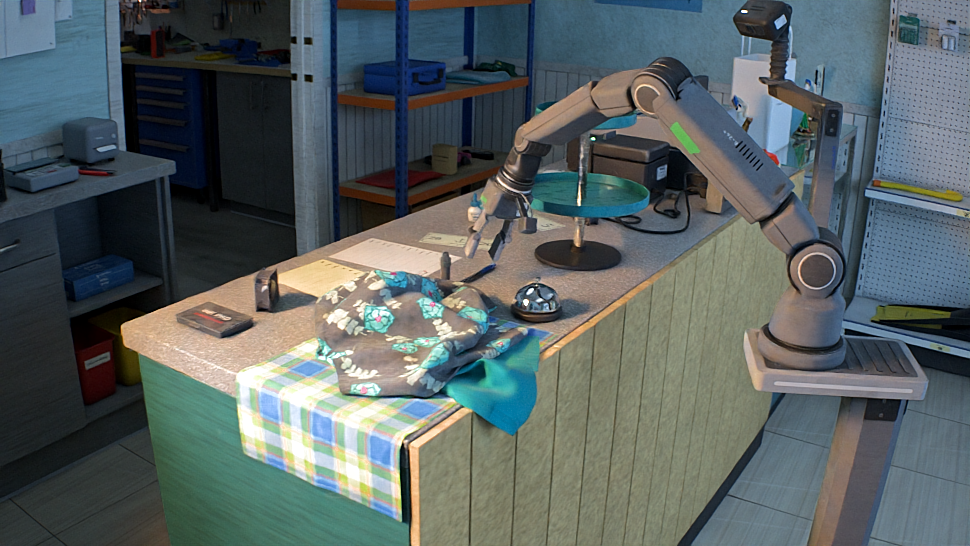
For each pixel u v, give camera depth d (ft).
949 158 11.356
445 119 15.027
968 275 11.637
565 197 5.620
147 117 17.647
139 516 7.942
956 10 10.672
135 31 20.429
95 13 8.920
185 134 17.248
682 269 5.807
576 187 5.863
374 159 13.680
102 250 9.695
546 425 4.522
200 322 4.486
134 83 17.804
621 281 5.355
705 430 7.254
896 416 4.002
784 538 7.930
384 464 3.637
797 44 12.301
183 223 16.678
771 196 3.829
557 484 4.818
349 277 5.291
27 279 7.571
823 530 4.337
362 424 3.677
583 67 14.306
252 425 4.078
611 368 5.107
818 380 3.888
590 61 14.230
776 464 9.178
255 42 16.580
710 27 12.961
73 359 8.279
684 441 6.765
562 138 4.570
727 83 13.083
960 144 11.206
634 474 5.907
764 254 7.663
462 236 6.083
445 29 14.451
